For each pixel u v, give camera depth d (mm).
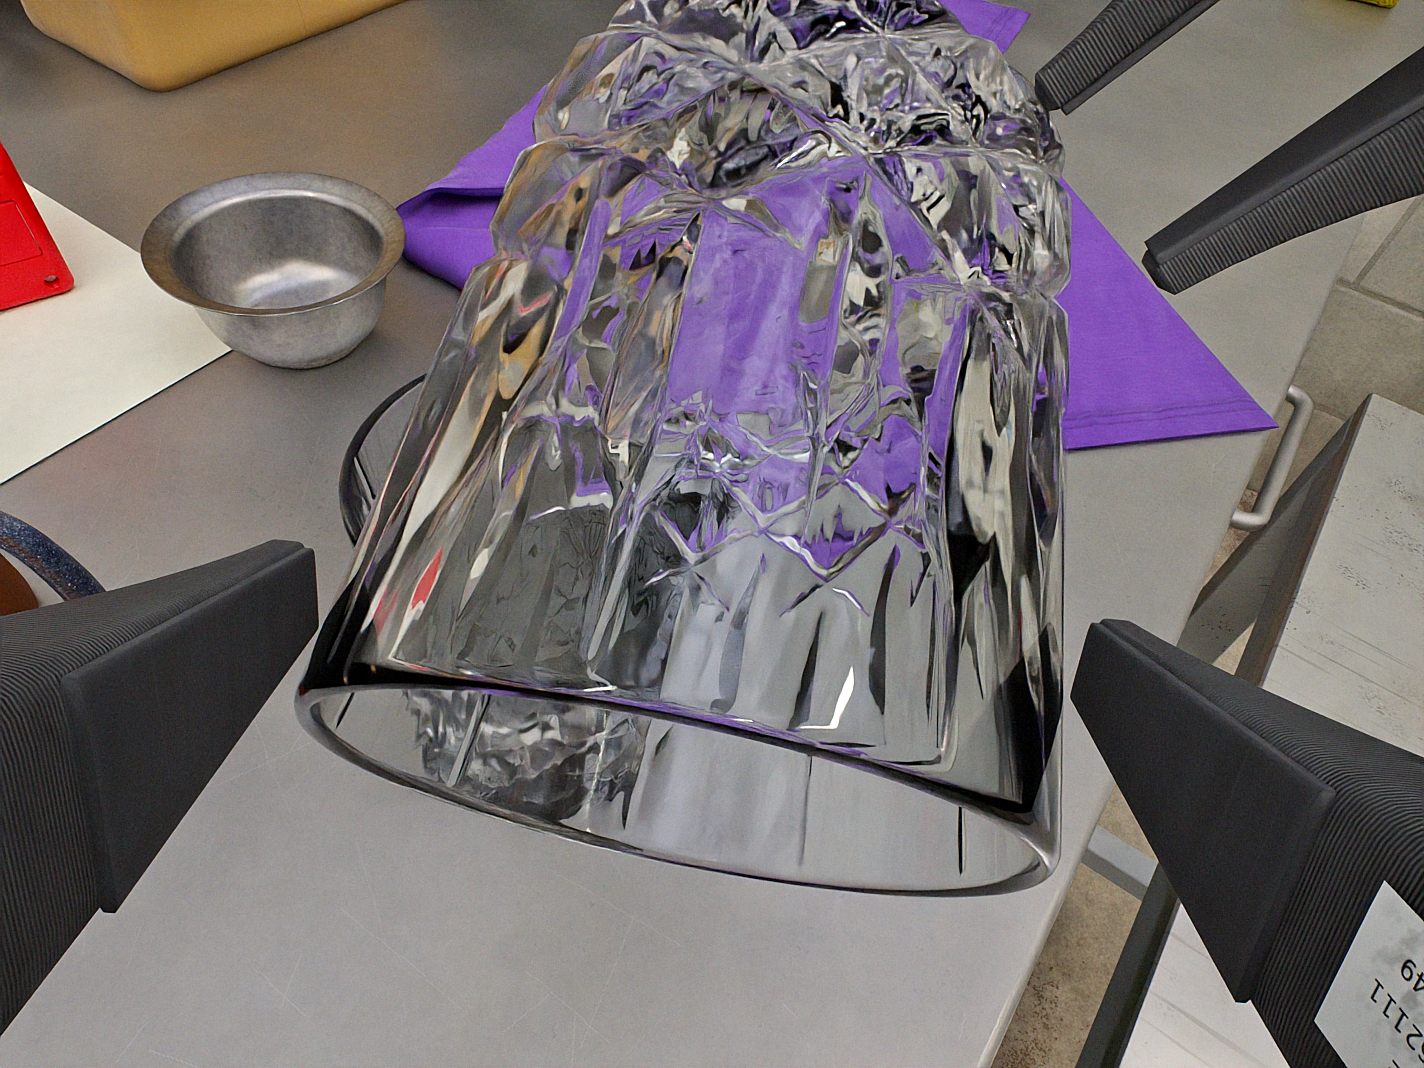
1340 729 71
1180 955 357
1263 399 398
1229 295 445
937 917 249
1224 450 376
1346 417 1508
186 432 332
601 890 246
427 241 392
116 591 73
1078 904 1179
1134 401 386
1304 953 63
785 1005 232
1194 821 76
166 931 230
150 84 466
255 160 441
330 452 332
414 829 251
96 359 349
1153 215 485
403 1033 221
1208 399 391
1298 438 533
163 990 222
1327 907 61
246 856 243
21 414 329
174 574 79
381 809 254
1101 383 392
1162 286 100
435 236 393
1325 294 454
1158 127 547
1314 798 62
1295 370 415
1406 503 526
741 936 242
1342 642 459
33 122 444
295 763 260
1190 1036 339
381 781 259
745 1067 223
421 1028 222
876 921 247
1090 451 368
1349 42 654
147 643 66
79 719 60
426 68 511
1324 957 61
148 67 459
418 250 393
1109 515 348
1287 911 65
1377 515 518
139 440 327
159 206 412
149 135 446
